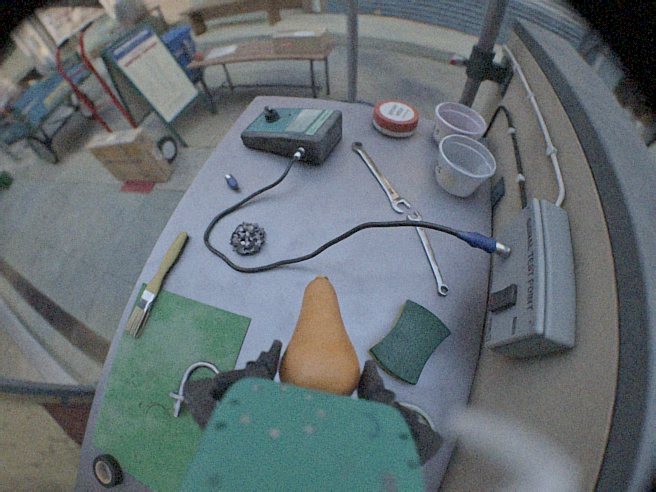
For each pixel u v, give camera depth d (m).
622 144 0.110
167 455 0.303
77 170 1.835
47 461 0.450
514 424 0.186
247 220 0.401
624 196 0.098
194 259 0.392
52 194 1.806
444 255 0.348
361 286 0.348
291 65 1.864
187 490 0.066
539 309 0.153
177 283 0.383
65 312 1.332
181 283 0.382
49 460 0.460
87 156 1.881
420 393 0.298
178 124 1.747
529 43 0.206
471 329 0.313
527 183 0.258
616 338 0.100
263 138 0.409
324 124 0.371
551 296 0.152
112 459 0.298
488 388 0.258
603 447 0.082
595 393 0.106
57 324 1.315
